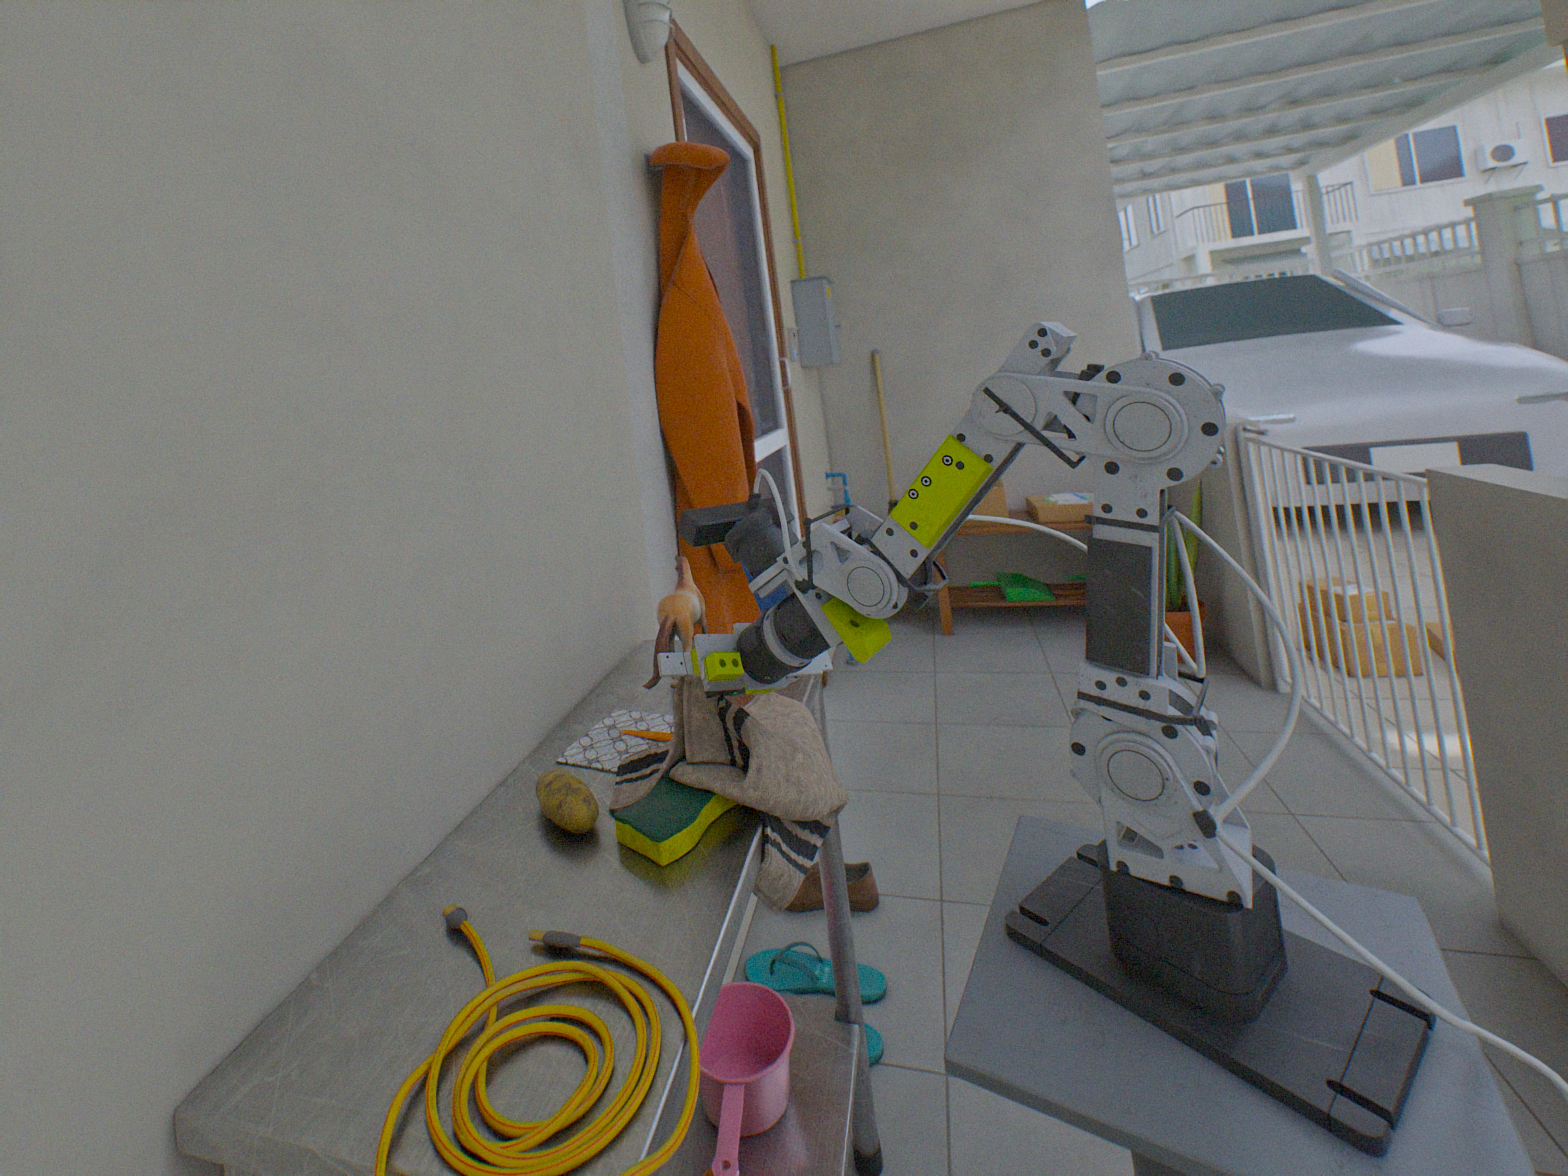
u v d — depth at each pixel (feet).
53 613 1.427
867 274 11.550
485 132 3.156
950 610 9.984
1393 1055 1.335
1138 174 23.685
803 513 8.931
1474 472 4.303
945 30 11.220
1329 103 17.252
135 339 1.642
